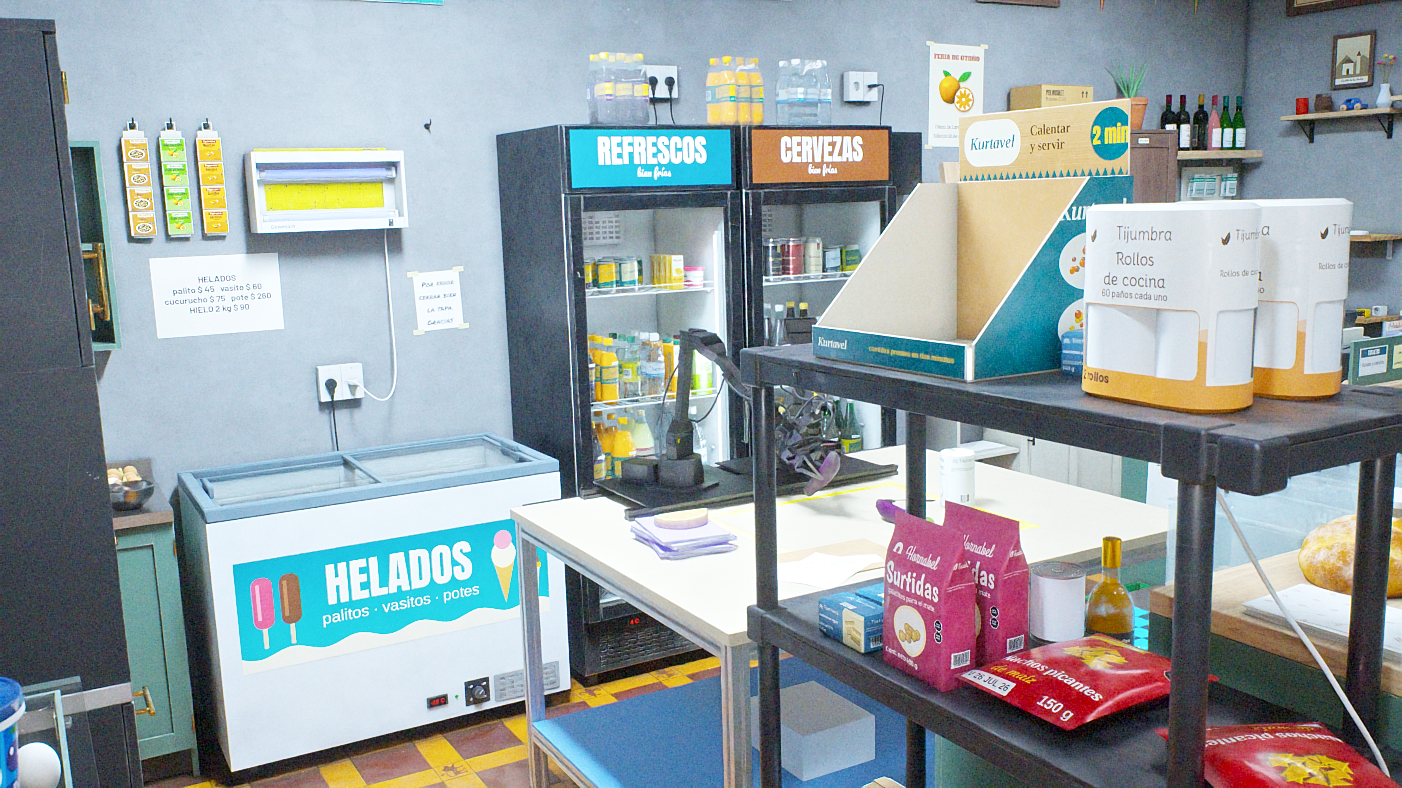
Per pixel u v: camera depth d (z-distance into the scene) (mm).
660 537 2857
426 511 3755
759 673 2041
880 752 3176
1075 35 5771
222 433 4059
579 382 3993
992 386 1525
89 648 1989
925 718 1655
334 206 4131
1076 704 1524
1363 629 1437
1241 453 1174
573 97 4532
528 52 4421
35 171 1862
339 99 4108
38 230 1874
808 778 3036
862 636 1806
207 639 3718
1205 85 6276
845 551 2842
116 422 3892
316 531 3591
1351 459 1240
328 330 4191
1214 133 6181
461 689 3893
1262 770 1313
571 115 4537
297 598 3589
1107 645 1695
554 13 4451
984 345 1558
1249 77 6404
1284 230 1338
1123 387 1376
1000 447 5600
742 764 2422
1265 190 6396
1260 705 1593
